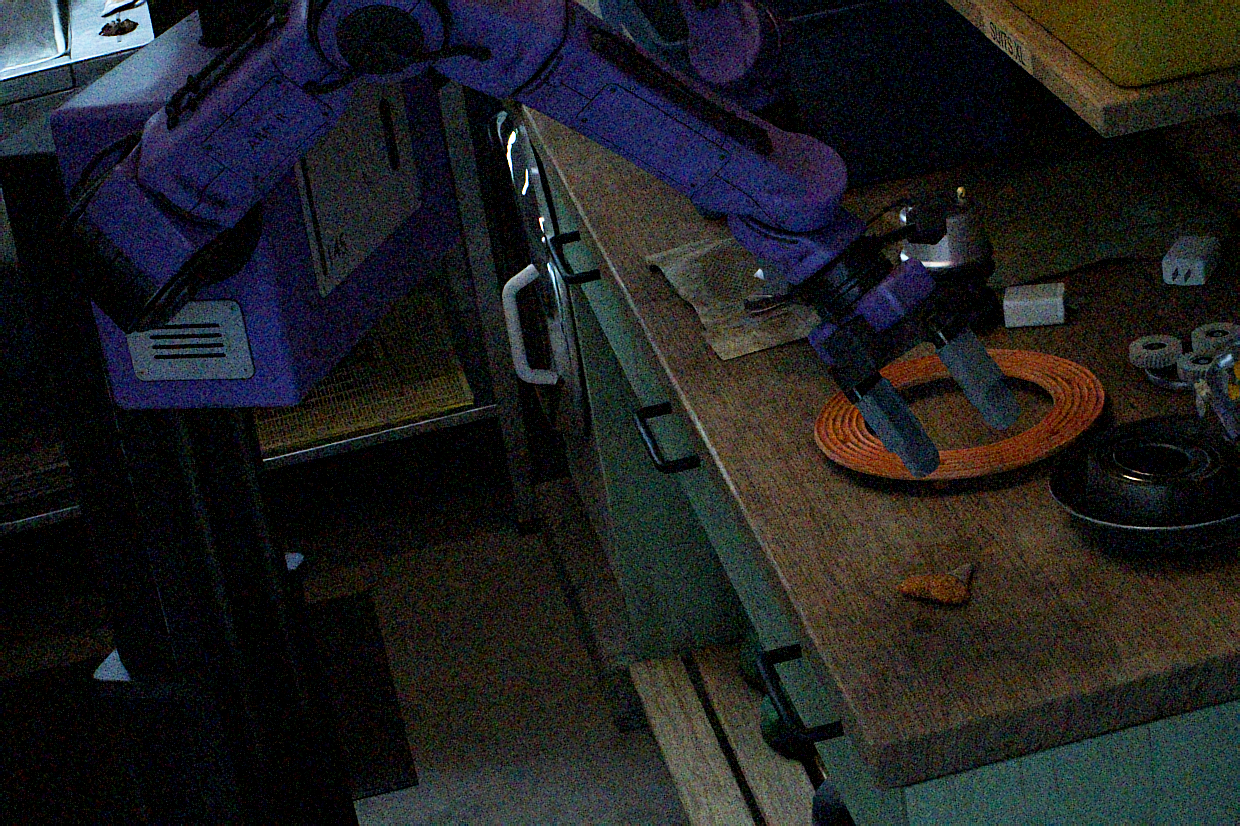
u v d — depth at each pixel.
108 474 2.349
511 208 4.119
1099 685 2.115
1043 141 3.165
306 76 1.921
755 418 2.612
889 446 2.135
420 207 2.381
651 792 3.822
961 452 2.446
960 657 2.178
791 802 3.515
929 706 2.120
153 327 2.070
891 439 2.130
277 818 2.545
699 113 1.998
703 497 2.837
